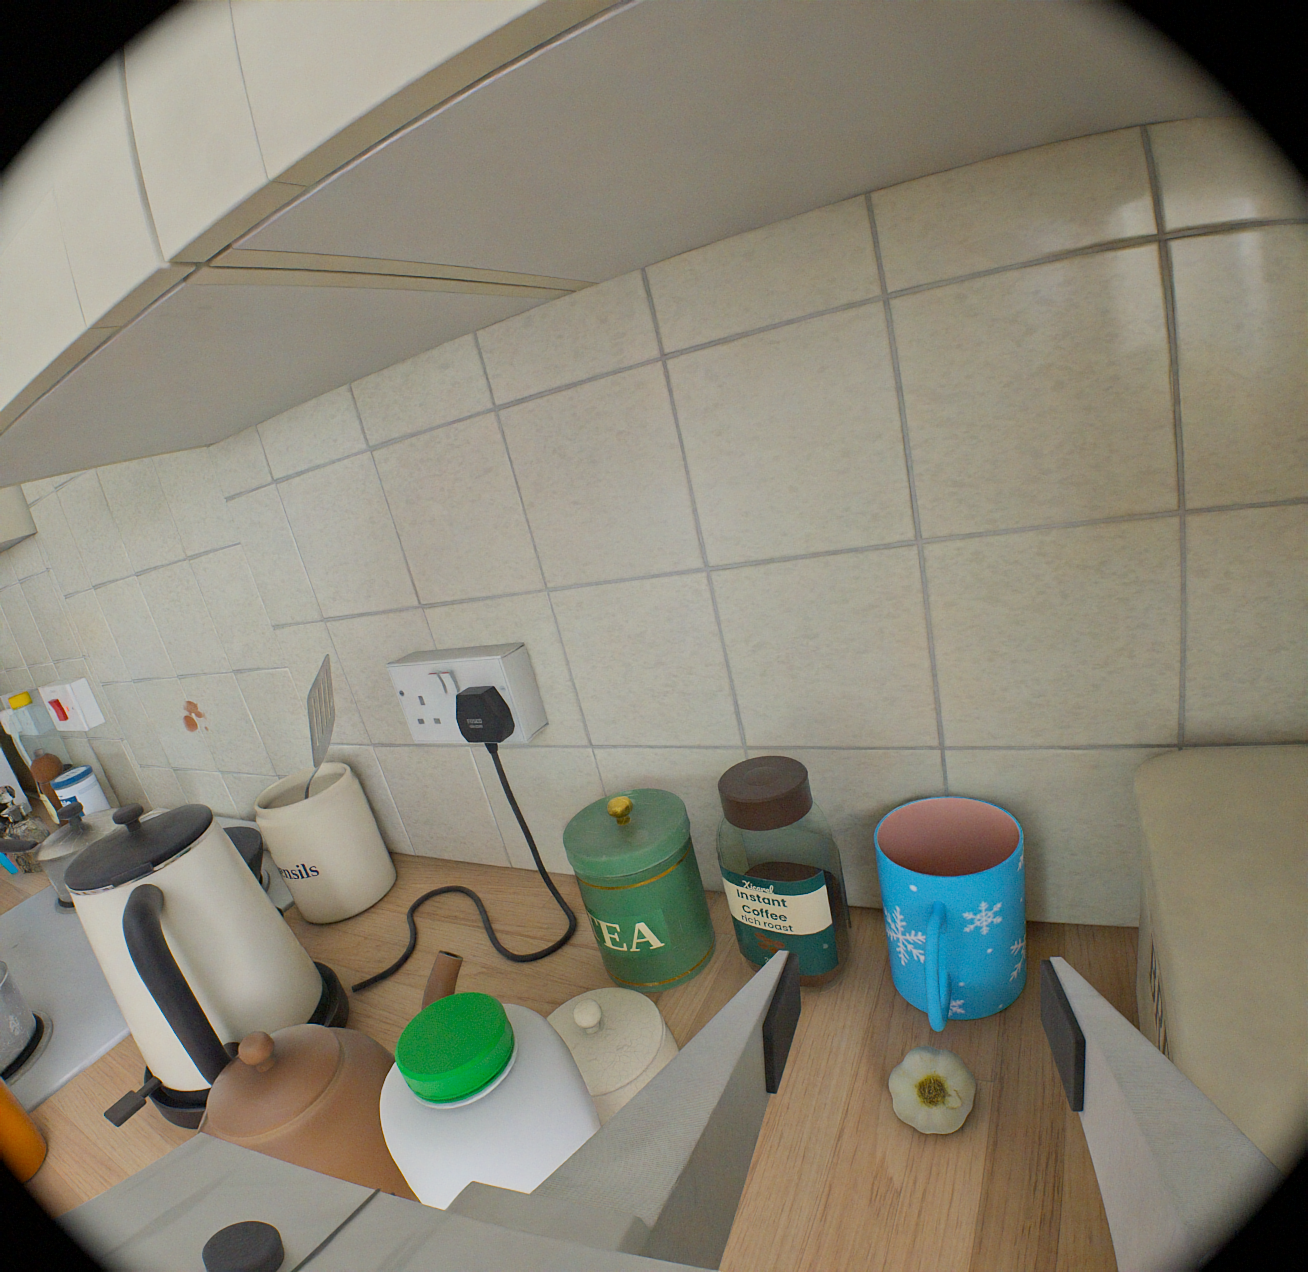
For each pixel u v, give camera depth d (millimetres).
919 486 442
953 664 476
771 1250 345
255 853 819
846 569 484
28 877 1044
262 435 690
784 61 209
